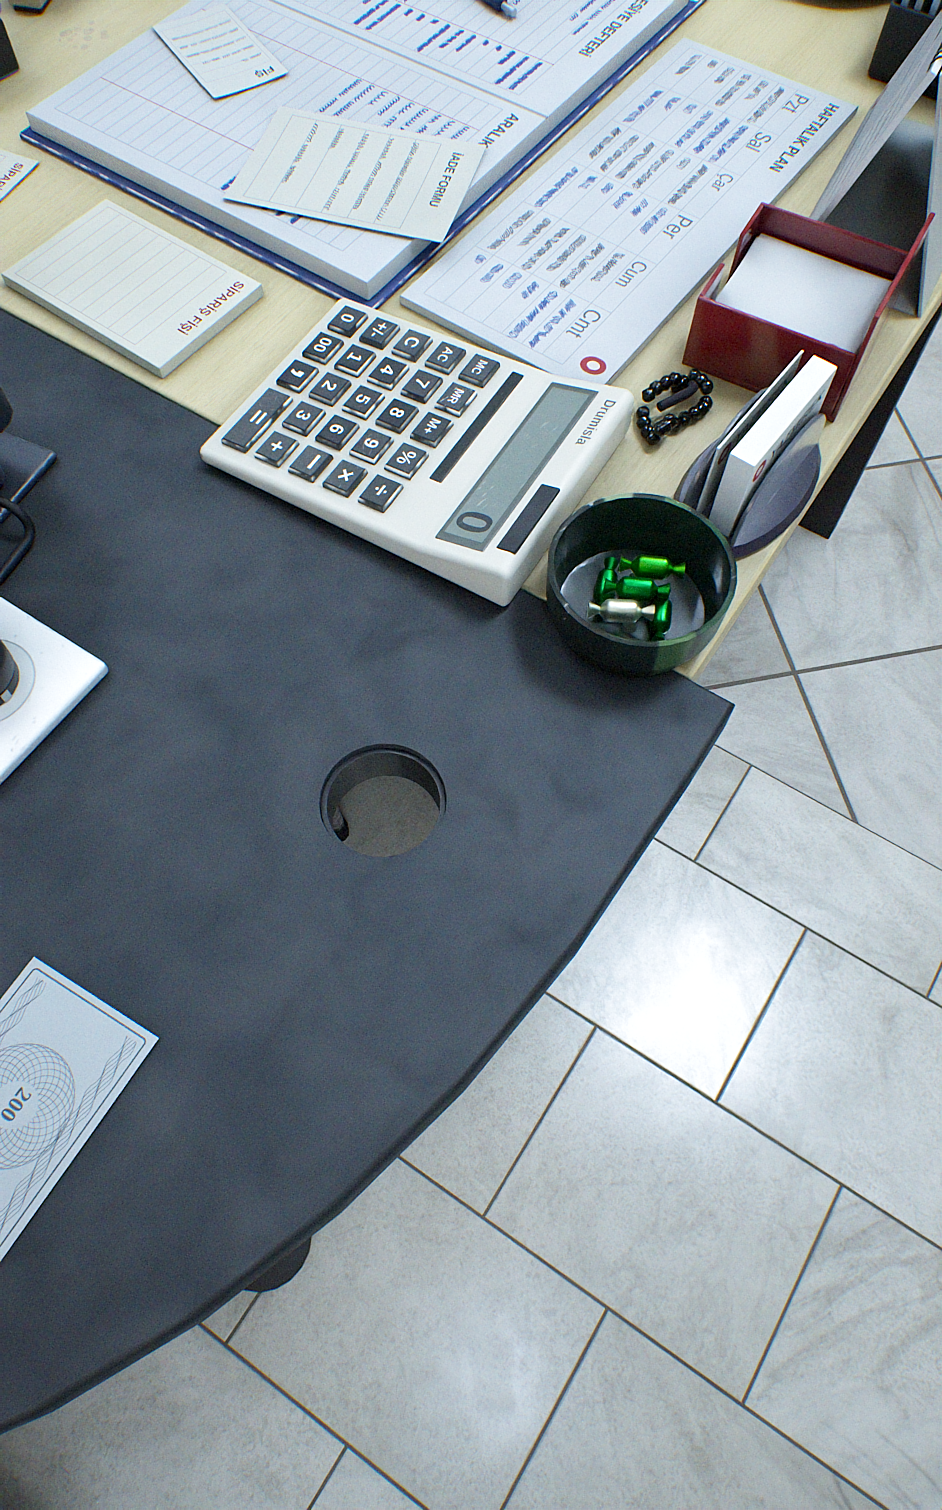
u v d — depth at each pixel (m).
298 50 0.746
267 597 0.549
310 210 0.662
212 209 0.670
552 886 0.476
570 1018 1.191
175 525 0.570
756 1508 0.981
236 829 0.488
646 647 0.490
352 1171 0.420
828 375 0.538
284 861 0.481
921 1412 1.017
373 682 0.525
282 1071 0.437
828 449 0.599
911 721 1.373
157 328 0.628
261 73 0.730
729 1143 1.130
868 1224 1.094
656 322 0.636
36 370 0.623
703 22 0.798
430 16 0.767
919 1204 1.103
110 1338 0.392
